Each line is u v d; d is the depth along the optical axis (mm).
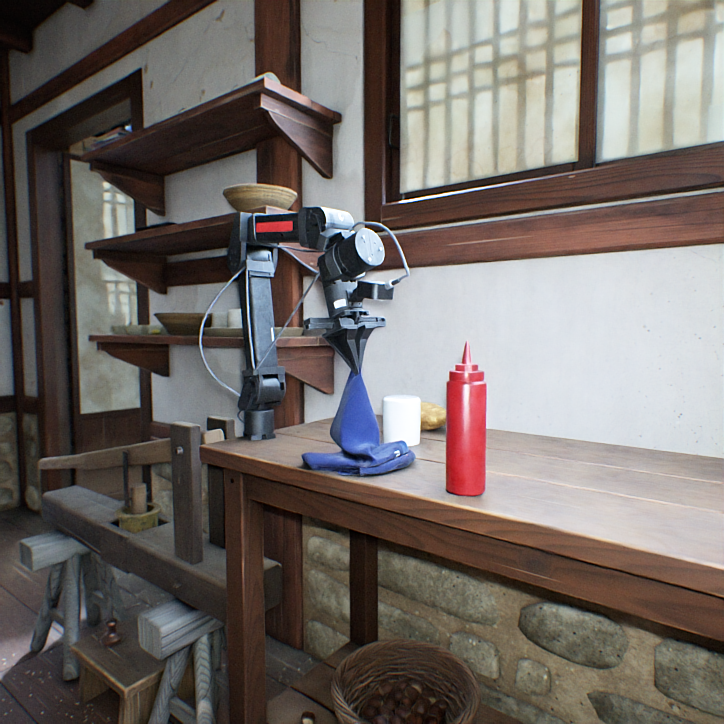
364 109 1439
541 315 1166
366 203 1447
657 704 1055
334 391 1551
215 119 1452
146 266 1973
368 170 1436
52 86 2511
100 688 1480
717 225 949
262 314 1060
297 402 1616
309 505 906
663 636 1042
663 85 1058
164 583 1231
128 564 1329
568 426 1144
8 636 1756
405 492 735
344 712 979
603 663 1106
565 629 1138
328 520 880
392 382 1422
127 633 1515
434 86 1332
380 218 1421
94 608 1785
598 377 1101
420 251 1328
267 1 1591
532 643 1208
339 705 997
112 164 1857
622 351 1070
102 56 2215
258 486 985
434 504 705
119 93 2173
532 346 1183
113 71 2197
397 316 1400
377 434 861
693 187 970
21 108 2743
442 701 1070
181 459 1180
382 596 1467
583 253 1104
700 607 559
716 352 973
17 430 2980
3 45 2589
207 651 1189
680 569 532
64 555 1581
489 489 747
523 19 1187
